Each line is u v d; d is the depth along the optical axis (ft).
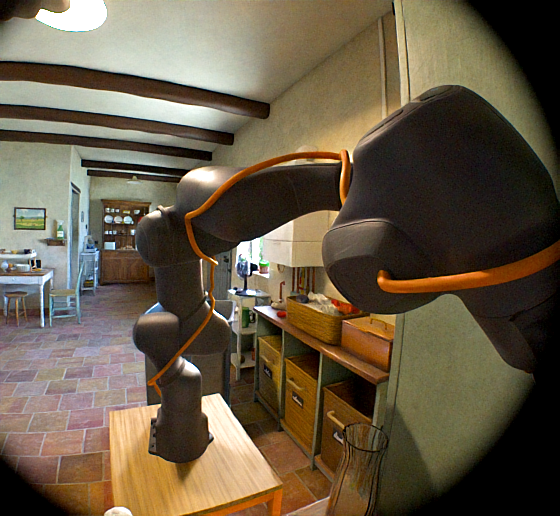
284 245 6.464
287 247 6.345
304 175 1.184
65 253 14.072
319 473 4.946
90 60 6.788
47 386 7.381
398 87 4.802
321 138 6.860
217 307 6.936
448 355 1.178
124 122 10.599
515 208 0.395
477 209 0.422
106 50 6.400
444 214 0.460
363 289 0.689
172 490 1.942
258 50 6.466
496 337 0.498
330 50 6.294
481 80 1.041
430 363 1.256
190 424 2.315
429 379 1.252
